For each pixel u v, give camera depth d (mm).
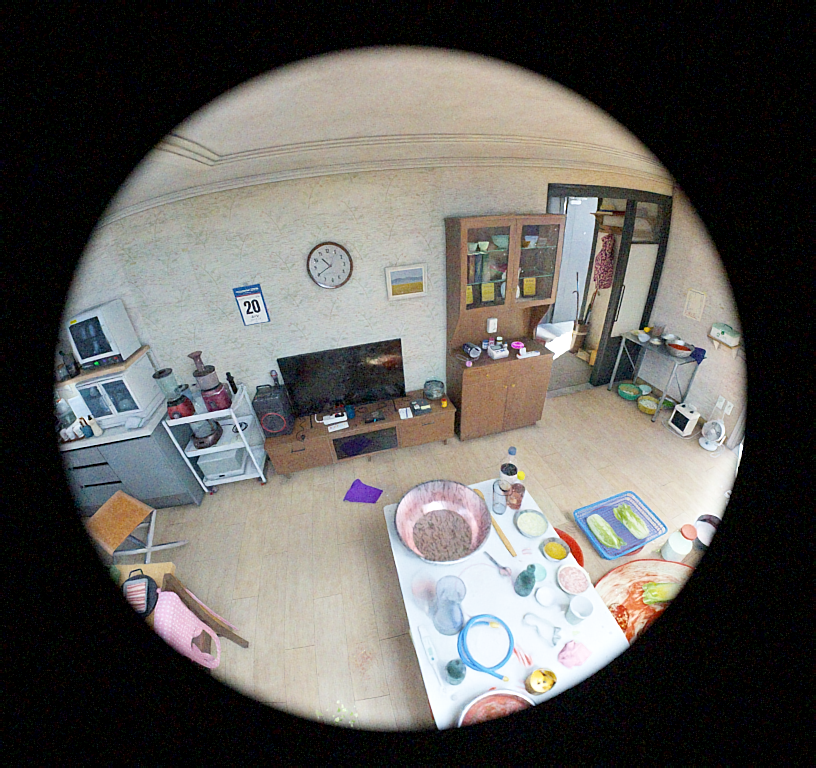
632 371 3417
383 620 1607
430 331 2584
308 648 1488
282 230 1956
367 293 2304
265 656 1443
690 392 2734
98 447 1916
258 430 2705
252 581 1835
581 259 4681
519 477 1261
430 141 1293
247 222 1879
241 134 879
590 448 2604
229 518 2279
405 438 2601
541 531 1204
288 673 1369
